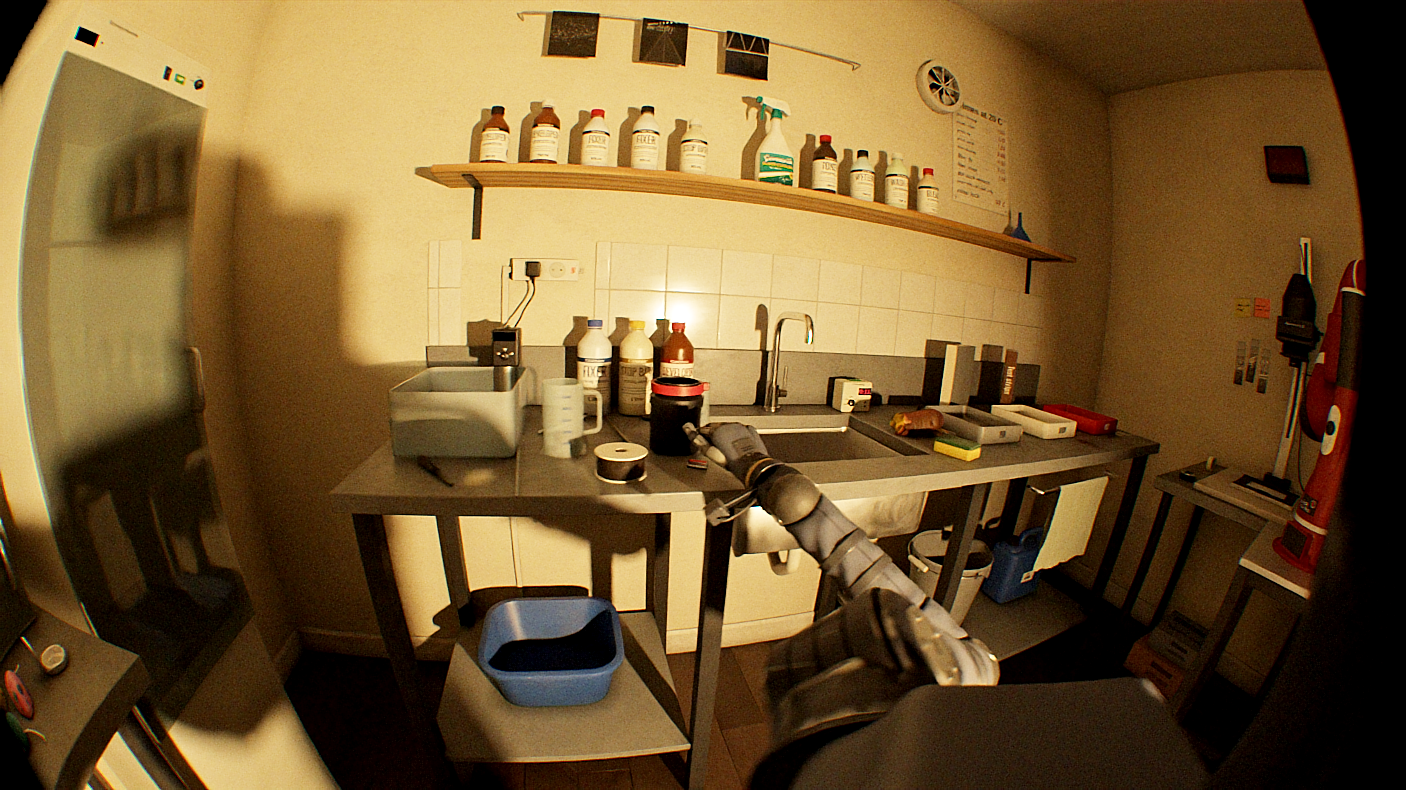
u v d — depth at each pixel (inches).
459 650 45.89
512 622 47.60
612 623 46.06
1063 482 74.61
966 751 4.63
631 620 55.12
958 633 18.46
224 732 18.09
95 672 7.01
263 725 22.80
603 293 48.95
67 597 8.88
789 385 55.33
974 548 55.66
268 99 34.67
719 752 44.27
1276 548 19.92
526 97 42.53
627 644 50.66
